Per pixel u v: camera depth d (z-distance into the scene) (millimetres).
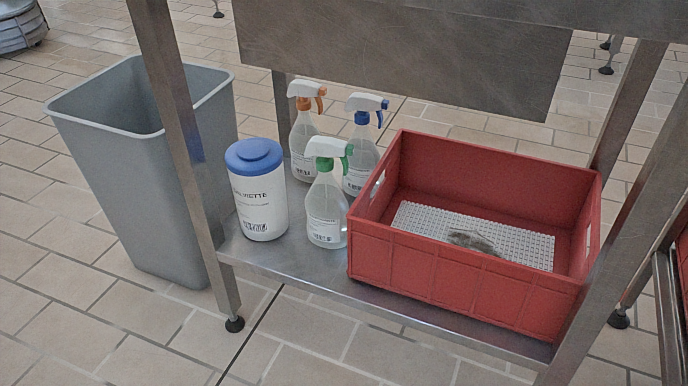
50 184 1625
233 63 2334
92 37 2586
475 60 550
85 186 1616
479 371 1099
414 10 543
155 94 759
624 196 1565
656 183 523
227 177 1212
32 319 1211
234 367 1109
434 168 1047
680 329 864
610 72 2220
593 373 1094
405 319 865
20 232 1450
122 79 1179
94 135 978
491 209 1054
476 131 1864
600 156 897
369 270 881
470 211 1055
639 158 1725
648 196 536
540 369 800
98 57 2393
